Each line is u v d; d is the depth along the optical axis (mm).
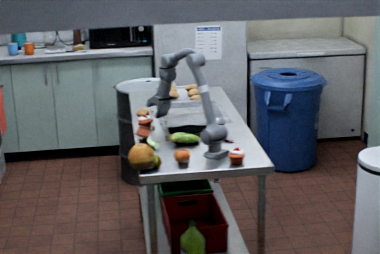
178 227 3690
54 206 4590
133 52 5197
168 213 3724
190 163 2891
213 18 1044
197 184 4196
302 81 4844
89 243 4056
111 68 5258
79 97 5303
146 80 5091
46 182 5012
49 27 1015
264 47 5540
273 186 4822
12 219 4401
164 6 1019
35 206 4596
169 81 3152
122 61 5251
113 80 5293
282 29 5929
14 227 4285
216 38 5133
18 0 977
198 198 3724
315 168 5130
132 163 2788
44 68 5186
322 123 5622
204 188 4111
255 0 1034
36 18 1008
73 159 5474
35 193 4815
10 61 5091
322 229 4144
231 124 3401
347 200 4545
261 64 5378
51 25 1014
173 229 3317
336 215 4327
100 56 5174
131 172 4909
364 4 1068
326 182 4859
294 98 4821
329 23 5966
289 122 4896
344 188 4743
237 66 5231
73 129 5385
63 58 5140
